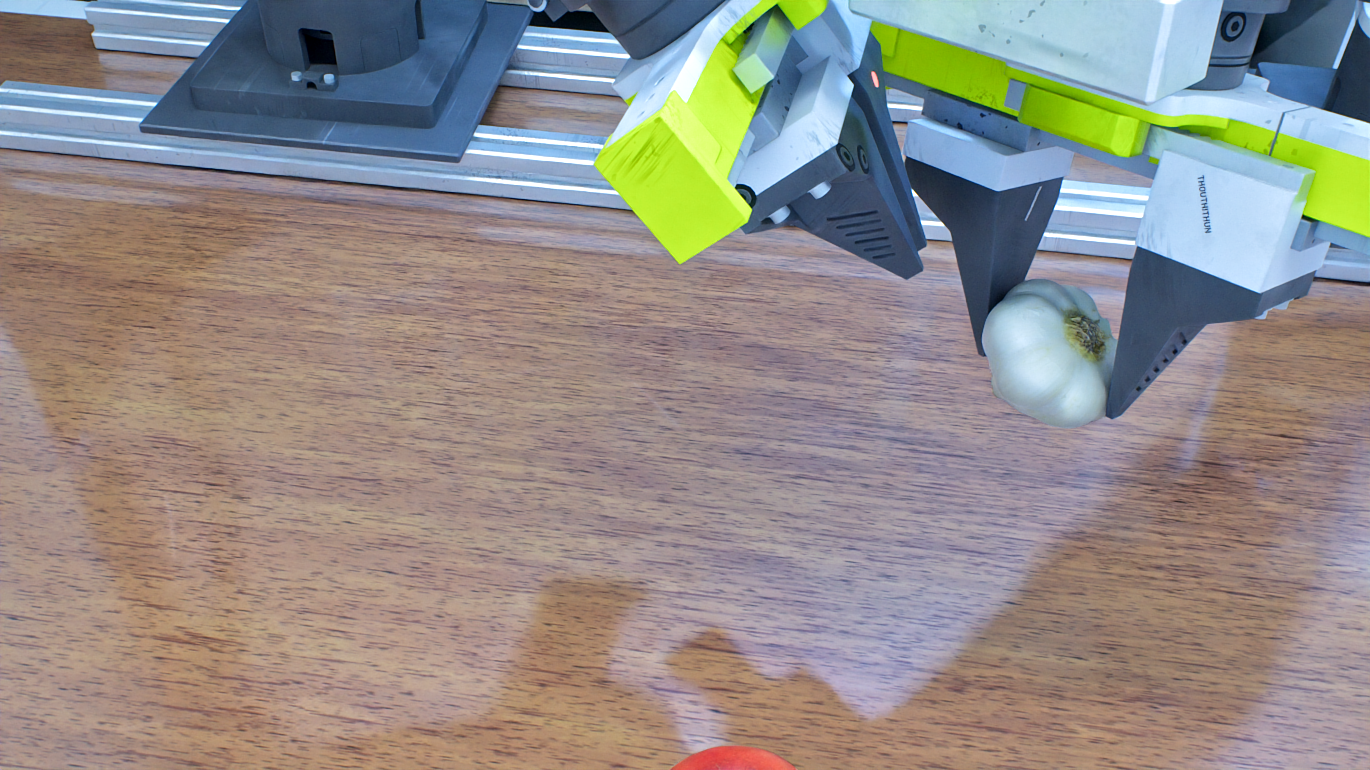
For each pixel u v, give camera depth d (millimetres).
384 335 664
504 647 522
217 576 545
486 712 499
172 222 734
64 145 777
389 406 625
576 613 535
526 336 666
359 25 741
